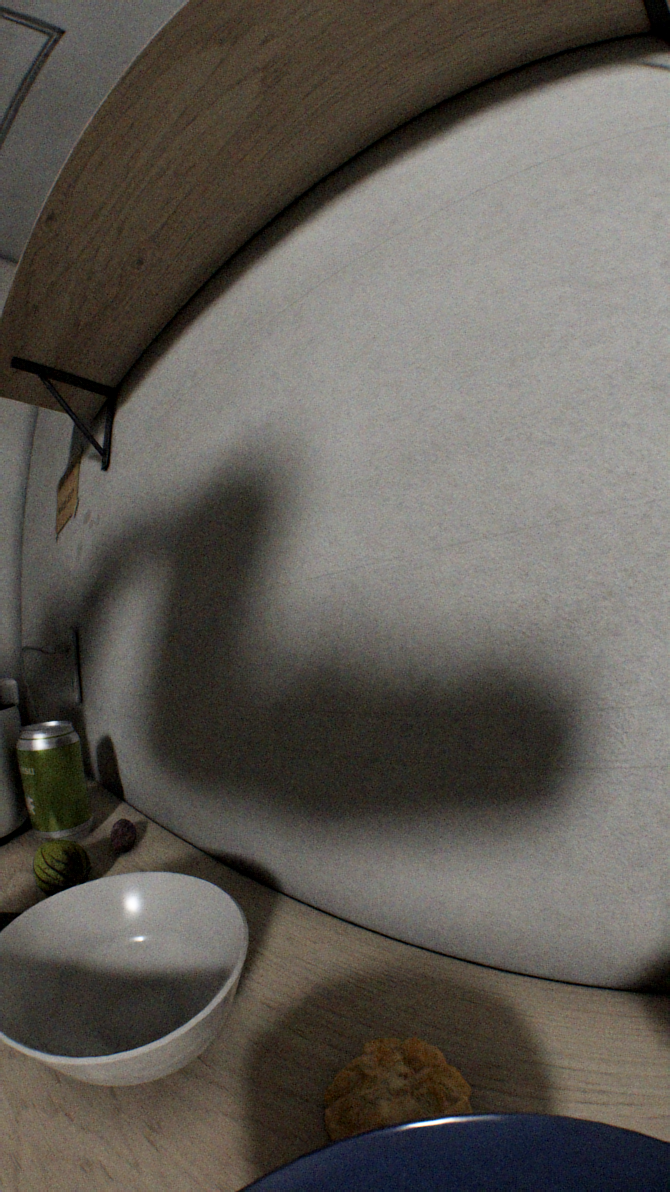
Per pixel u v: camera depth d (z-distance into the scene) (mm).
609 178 100
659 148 78
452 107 144
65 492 588
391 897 176
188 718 297
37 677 754
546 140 113
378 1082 70
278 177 209
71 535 545
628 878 108
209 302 308
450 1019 108
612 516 122
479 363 153
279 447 234
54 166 598
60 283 261
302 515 220
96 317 320
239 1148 52
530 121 115
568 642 133
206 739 280
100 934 135
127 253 254
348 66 118
